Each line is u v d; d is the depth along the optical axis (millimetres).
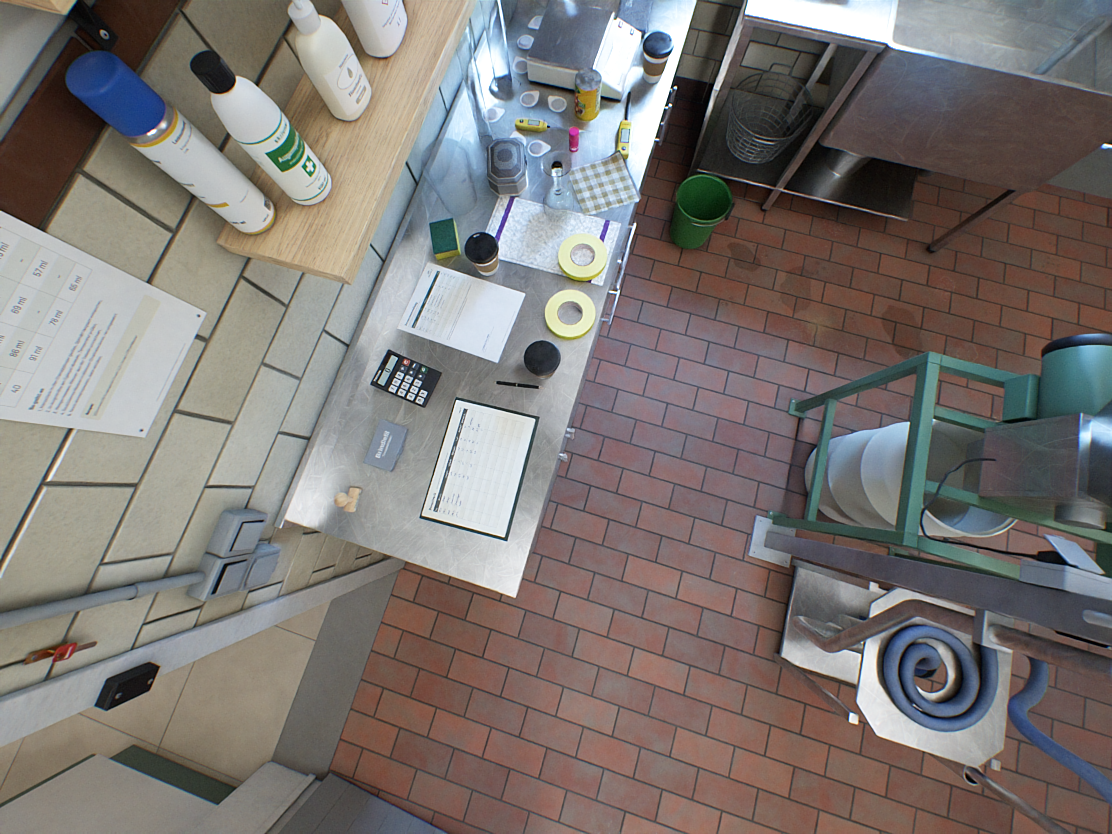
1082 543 1795
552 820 1645
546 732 1708
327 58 585
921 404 1185
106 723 1760
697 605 1793
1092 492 888
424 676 1765
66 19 425
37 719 566
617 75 1228
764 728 1688
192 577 748
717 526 1855
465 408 1057
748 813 1629
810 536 1835
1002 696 1251
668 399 1980
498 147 1153
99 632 632
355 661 1784
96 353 527
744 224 2158
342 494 969
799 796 1635
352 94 643
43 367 480
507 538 1002
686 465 1914
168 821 1483
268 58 638
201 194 547
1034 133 1430
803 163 2026
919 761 1647
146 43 488
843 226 2140
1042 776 1623
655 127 1234
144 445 621
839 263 2100
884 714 1252
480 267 1090
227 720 1750
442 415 1073
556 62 1201
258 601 978
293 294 825
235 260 680
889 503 1391
